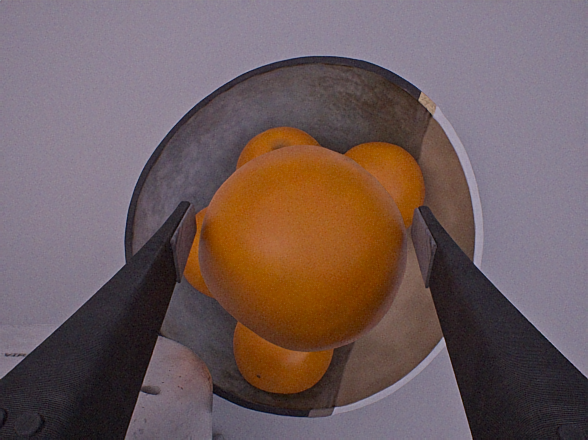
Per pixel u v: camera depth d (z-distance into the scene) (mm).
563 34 398
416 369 307
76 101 412
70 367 79
